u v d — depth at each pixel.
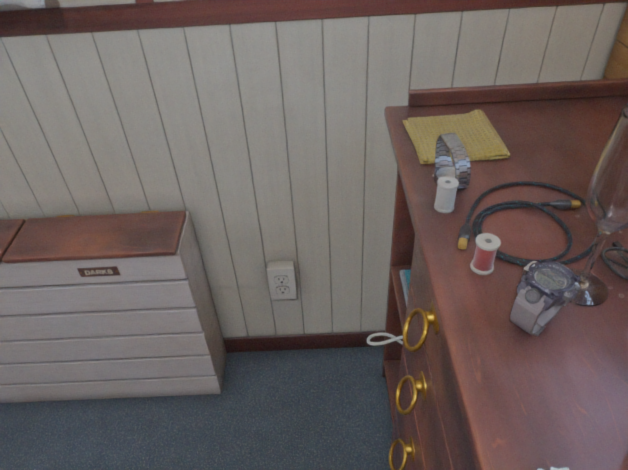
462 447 0.540
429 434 0.716
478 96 0.909
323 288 1.400
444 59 0.979
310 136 1.086
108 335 1.283
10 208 1.200
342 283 1.388
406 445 0.873
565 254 0.615
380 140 1.095
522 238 0.645
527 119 0.869
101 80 0.995
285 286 1.344
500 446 0.446
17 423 1.433
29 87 1.003
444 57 0.977
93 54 0.961
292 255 1.316
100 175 1.144
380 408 1.412
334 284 1.390
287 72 0.991
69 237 1.128
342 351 1.561
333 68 0.987
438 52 0.970
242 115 1.051
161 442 1.369
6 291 1.171
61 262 1.113
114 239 1.115
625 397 0.475
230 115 1.050
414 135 0.833
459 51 0.969
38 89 1.006
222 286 1.389
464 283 0.593
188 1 0.896
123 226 1.148
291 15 0.915
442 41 0.956
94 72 0.985
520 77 1.006
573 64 0.990
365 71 0.992
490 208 0.687
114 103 1.029
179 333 1.294
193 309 1.226
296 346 1.562
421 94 0.905
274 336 1.530
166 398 1.469
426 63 0.984
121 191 1.172
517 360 0.511
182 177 1.150
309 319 1.487
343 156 1.120
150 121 1.056
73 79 0.993
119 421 1.422
